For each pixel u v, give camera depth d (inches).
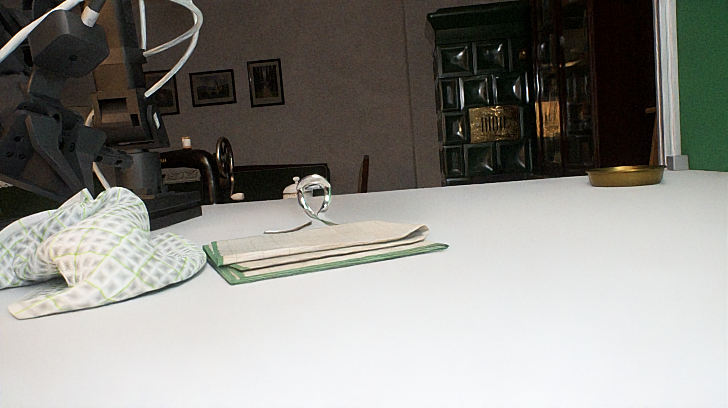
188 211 33.78
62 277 16.89
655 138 88.65
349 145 195.98
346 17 192.14
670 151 41.78
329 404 6.92
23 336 11.14
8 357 9.87
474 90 159.88
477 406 6.54
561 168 115.69
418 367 7.86
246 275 14.59
